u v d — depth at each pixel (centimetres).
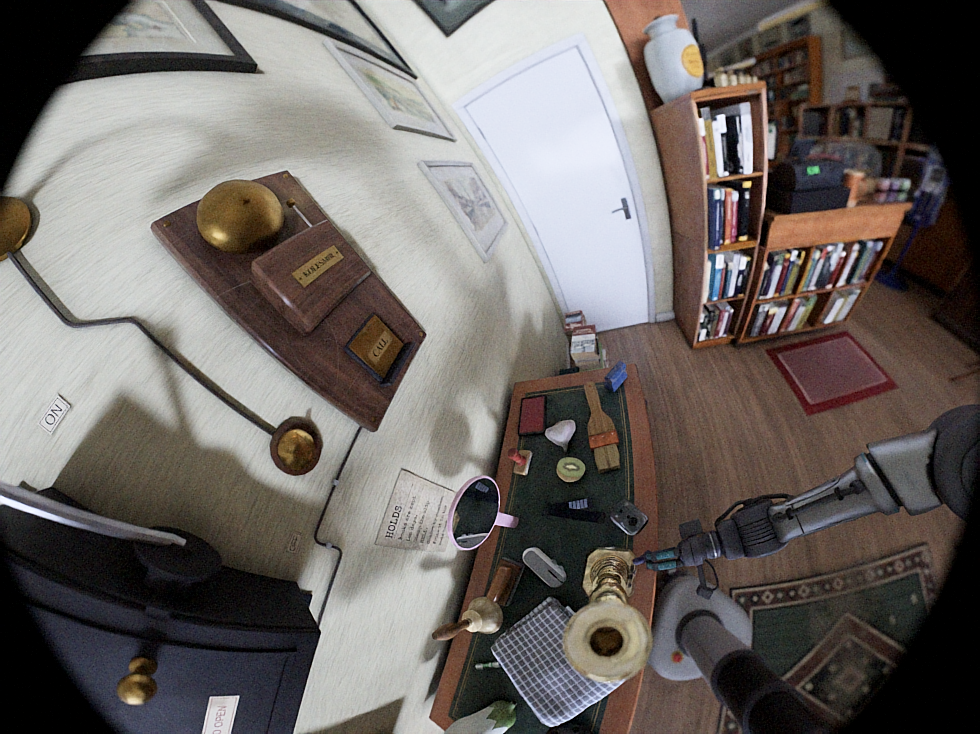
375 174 31.6
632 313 151.1
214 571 5.4
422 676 17.9
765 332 70.9
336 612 14.7
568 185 94.9
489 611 26.0
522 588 28.6
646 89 35.4
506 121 71.8
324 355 21.9
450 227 53.9
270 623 6.0
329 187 23.3
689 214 64.5
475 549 41.2
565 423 43.0
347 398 23.9
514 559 33.5
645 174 72.3
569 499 36.8
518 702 12.1
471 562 39.0
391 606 21.1
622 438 38.5
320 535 17.8
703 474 71.2
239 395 14.2
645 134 54.8
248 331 14.5
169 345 8.1
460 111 69.1
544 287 149.2
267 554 12.0
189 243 7.9
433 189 49.1
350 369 24.8
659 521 72.5
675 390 108.0
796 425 43.7
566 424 42.7
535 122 69.2
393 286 35.1
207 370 11.4
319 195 22.0
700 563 12.8
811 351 46.6
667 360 122.9
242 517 11.4
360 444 26.2
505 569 29.5
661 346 131.9
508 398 66.6
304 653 6.0
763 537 8.1
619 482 33.4
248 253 12.9
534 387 60.9
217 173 8.8
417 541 29.4
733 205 42.6
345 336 24.7
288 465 16.4
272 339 16.6
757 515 9.8
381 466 28.2
